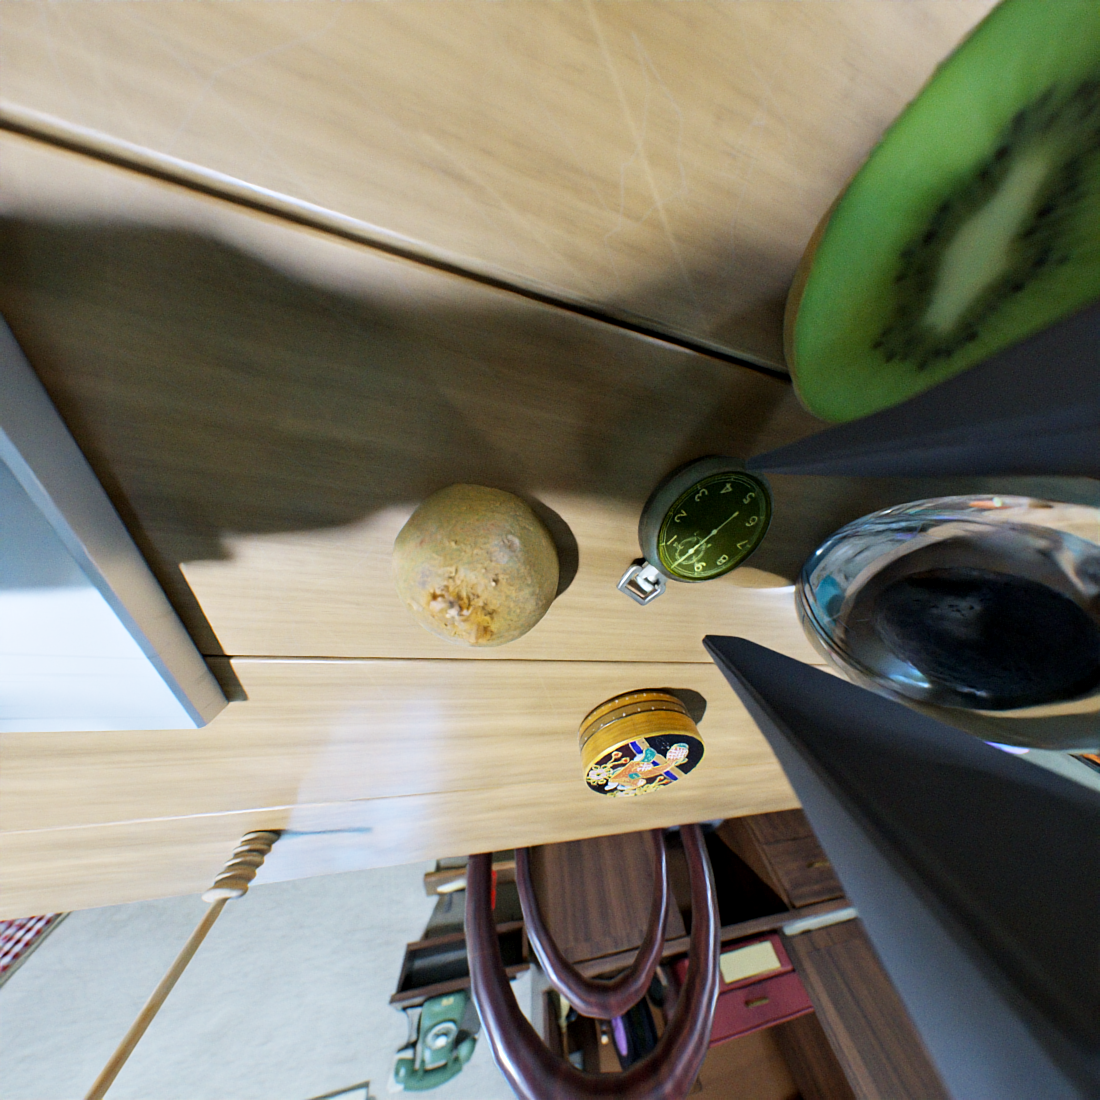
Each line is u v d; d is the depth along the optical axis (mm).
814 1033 890
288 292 59
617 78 52
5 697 85
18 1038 776
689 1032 264
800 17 51
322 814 172
